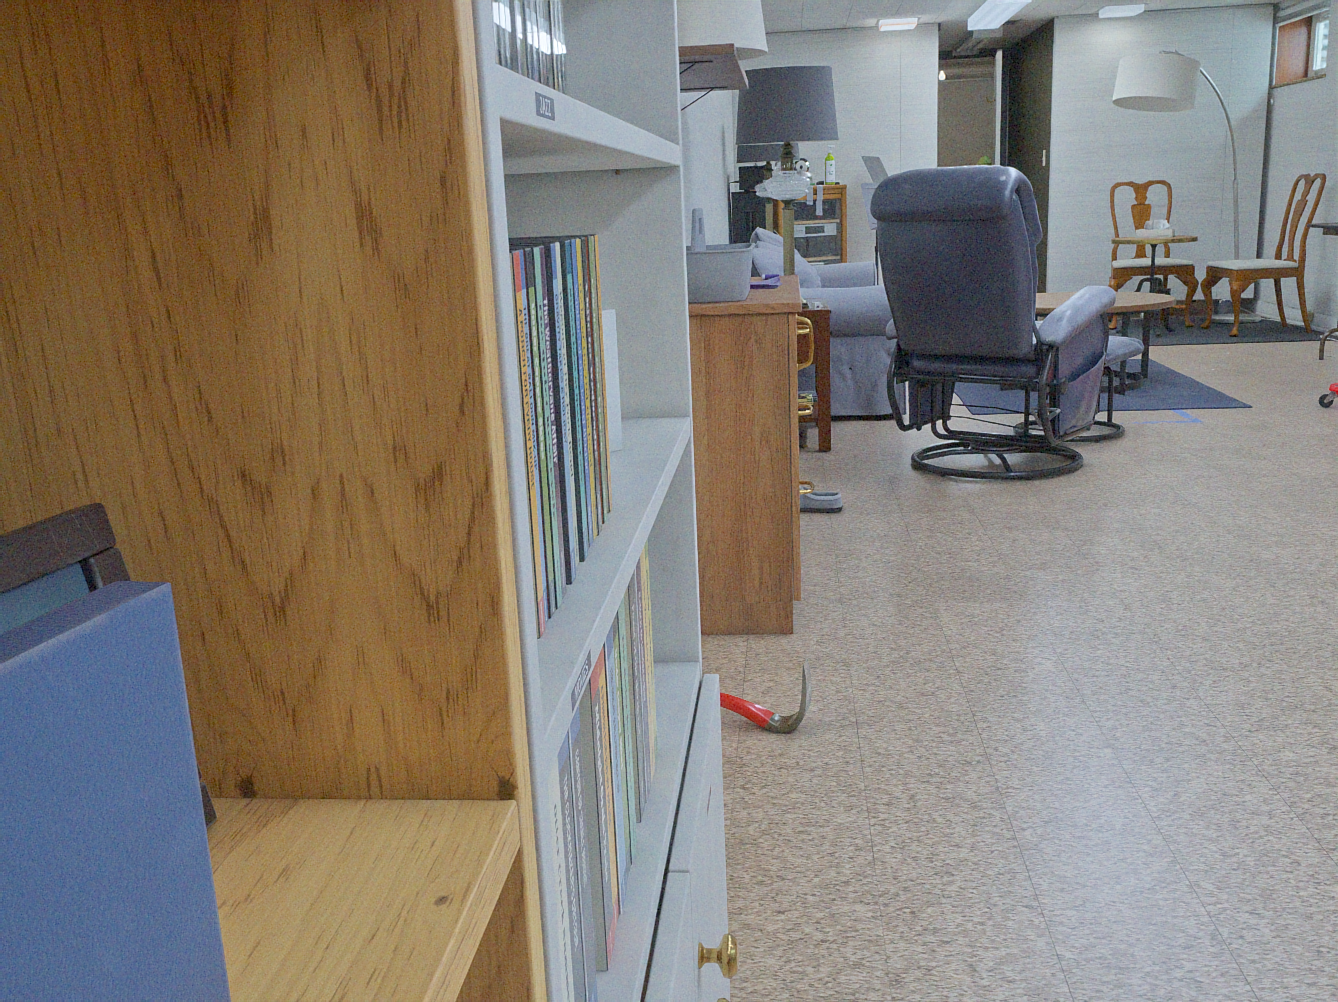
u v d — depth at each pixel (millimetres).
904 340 4431
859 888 1851
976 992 1600
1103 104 8953
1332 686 2500
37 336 427
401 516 430
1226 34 8762
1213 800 2064
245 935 374
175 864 286
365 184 404
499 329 440
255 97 400
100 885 261
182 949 289
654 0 1143
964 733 2360
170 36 398
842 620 3014
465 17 395
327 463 428
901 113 9103
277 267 413
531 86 500
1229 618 2910
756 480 2853
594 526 795
